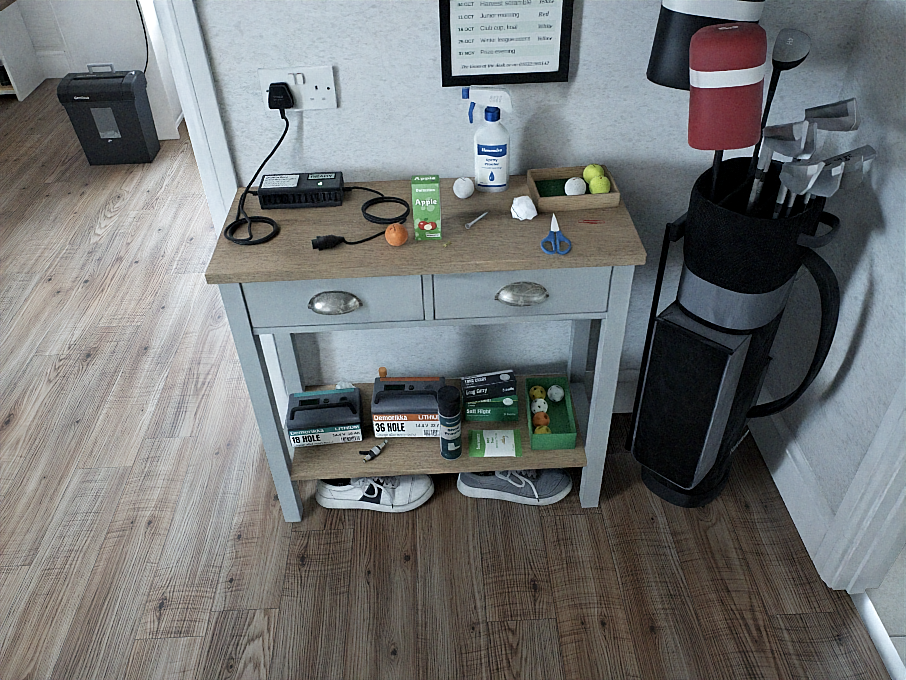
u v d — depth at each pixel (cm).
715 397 147.9
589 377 197.8
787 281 140.7
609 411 160.5
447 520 180.3
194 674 152.4
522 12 137.9
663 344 150.3
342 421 172.8
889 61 134.1
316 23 138.6
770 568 167.5
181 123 371.3
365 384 193.7
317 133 152.5
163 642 158.0
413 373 196.2
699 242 137.4
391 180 157.7
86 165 337.5
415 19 138.8
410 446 176.5
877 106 138.3
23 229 294.6
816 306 164.4
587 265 134.0
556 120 152.6
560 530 177.1
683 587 164.5
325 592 166.1
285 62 143.0
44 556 175.7
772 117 153.9
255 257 135.9
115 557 174.9
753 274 134.0
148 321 245.5
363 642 156.7
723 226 131.8
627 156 158.4
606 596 163.3
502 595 164.3
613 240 136.8
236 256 136.4
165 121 350.9
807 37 132.5
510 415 180.9
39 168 336.6
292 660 154.1
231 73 144.0
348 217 146.1
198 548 176.1
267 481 191.3
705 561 169.4
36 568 173.2
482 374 181.8
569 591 164.5
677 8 124.0
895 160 133.7
